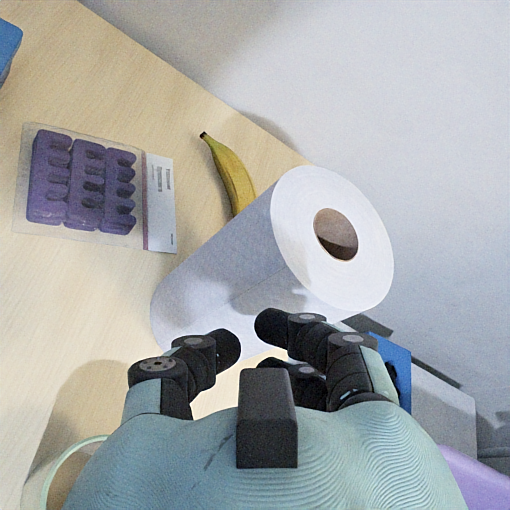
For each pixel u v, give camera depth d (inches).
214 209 24.11
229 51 25.68
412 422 5.59
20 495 15.03
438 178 29.31
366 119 27.11
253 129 28.22
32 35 22.17
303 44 24.40
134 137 23.11
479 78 23.70
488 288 36.73
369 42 23.53
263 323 10.53
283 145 29.18
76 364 17.51
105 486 4.75
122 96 23.70
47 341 17.27
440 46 22.89
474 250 33.70
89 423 16.96
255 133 28.18
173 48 26.32
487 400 49.70
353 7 22.37
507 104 24.45
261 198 14.36
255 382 5.07
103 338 18.43
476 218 31.23
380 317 43.71
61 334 17.63
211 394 20.01
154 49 26.65
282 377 5.20
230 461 4.45
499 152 26.83
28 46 21.81
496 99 24.37
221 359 10.34
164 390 7.65
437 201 30.83
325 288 13.31
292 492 4.14
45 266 18.29
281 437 4.32
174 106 25.40
